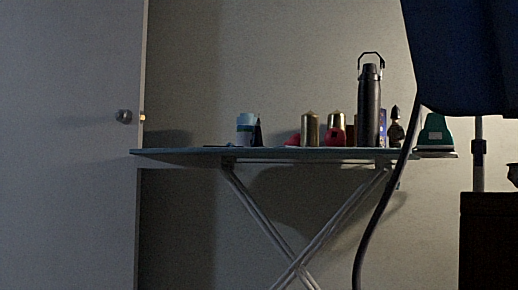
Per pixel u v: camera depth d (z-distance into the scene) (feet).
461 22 4.092
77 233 8.850
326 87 8.362
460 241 1.575
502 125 7.587
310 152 6.929
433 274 7.741
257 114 8.661
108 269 8.683
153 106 9.210
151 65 9.268
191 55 9.060
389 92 8.079
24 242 9.078
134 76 8.772
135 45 8.801
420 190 7.866
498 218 1.548
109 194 8.754
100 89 8.903
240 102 8.757
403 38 8.063
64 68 9.088
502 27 3.888
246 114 8.219
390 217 7.968
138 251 9.133
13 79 9.317
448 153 6.641
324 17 8.435
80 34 9.054
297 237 8.356
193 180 8.915
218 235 8.733
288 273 7.234
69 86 9.044
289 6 8.612
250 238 8.574
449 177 7.758
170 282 8.929
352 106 8.228
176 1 9.203
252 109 8.691
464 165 7.707
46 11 9.242
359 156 7.264
